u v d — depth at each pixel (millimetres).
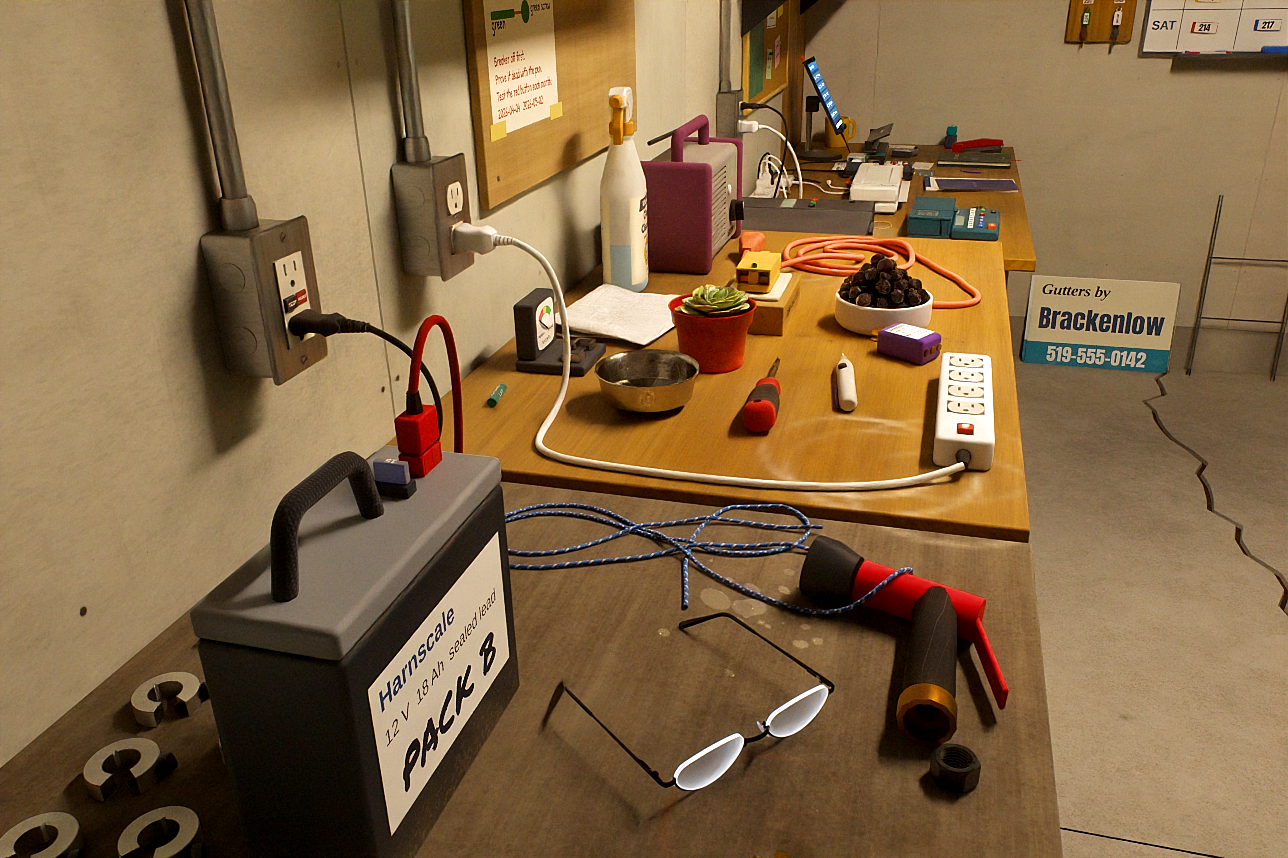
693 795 584
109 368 676
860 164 2965
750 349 1243
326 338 913
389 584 489
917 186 2865
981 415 979
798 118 3532
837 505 887
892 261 1305
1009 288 3640
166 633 736
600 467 956
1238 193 3326
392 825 515
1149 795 1790
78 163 636
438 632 544
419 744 535
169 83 703
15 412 610
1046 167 3448
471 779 599
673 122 1968
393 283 1016
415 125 988
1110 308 3550
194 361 753
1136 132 3334
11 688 627
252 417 824
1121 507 2710
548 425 1031
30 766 616
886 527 852
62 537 653
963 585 772
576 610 752
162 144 702
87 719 654
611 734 602
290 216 846
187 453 755
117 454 690
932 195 2755
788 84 3254
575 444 1009
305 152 858
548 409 1089
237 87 769
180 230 726
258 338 766
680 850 548
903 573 727
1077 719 1969
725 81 2298
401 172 987
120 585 704
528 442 1015
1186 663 2117
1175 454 2986
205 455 775
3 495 608
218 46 712
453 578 556
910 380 1143
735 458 974
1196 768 1847
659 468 958
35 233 611
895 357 1202
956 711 610
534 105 1280
